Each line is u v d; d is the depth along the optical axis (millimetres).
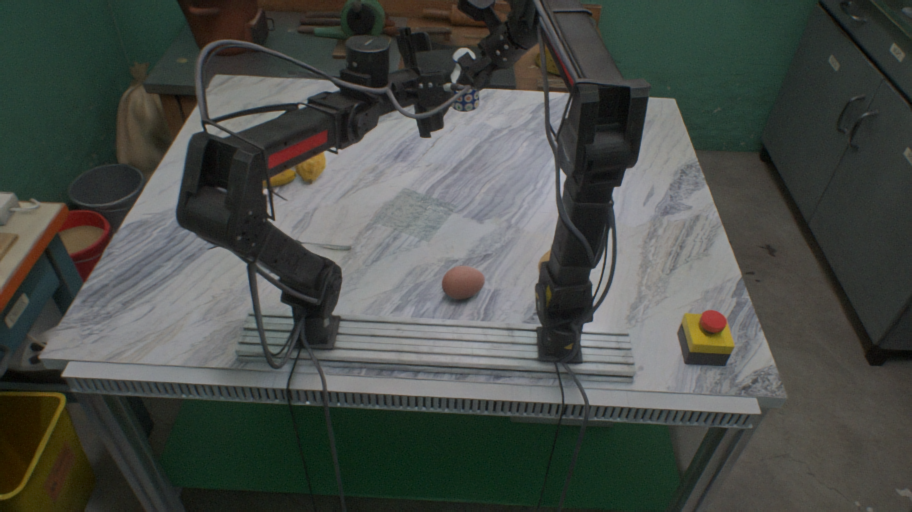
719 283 1248
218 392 1063
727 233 2522
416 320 1113
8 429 1594
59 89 2234
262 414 1600
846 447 1868
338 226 1325
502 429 1595
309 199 1383
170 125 2217
